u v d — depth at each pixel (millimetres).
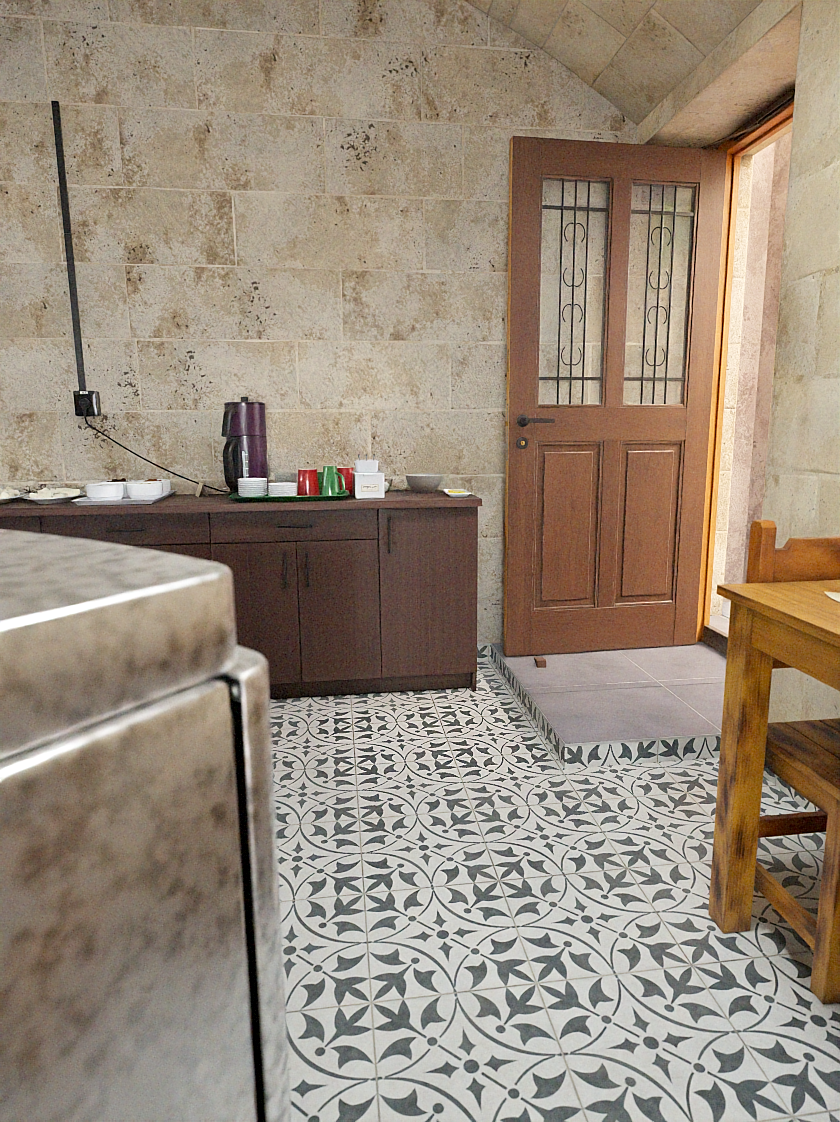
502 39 2895
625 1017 1334
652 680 2854
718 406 3149
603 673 2939
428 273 3023
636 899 1666
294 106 2832
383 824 1988
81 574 614
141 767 543
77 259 2826
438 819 2011
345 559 2784
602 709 2566
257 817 659
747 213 3162
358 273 2981
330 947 1519
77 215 2797
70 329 2867
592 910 1629
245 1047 673
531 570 3089
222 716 610
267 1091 708
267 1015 697
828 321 1906
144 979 563
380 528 2781
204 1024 624
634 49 2630
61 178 2750
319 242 2937
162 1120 592
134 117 2761
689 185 2917
